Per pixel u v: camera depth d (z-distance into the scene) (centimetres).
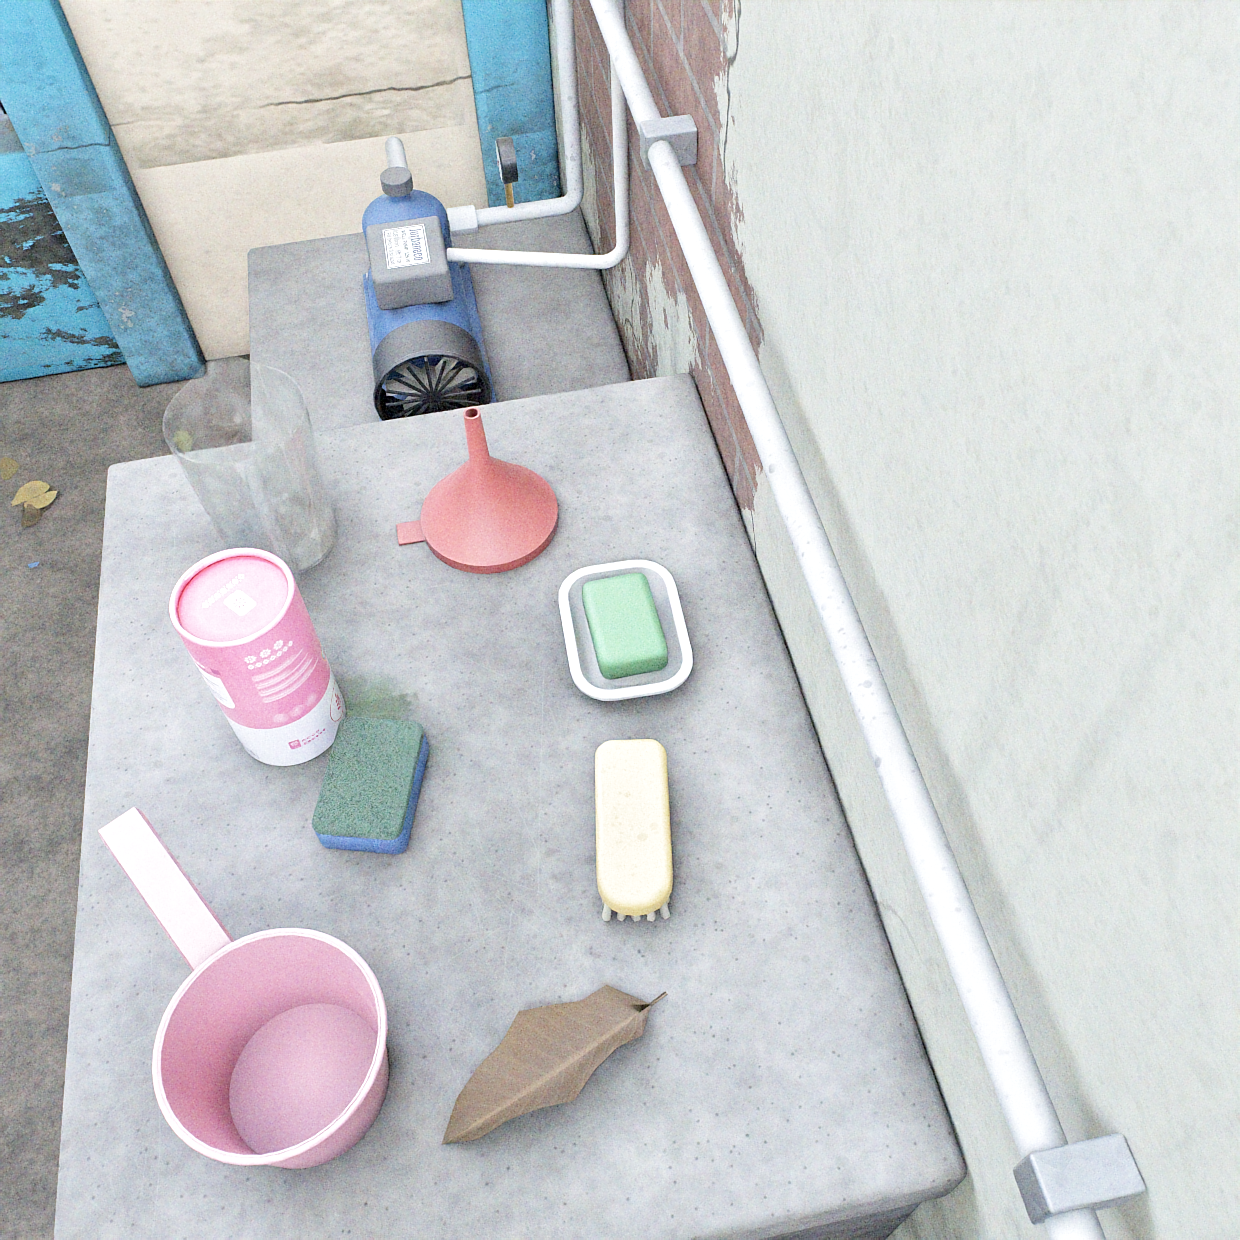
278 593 80.2
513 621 97.8
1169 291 37.1
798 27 67.2
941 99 50.7
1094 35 38.6
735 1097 75.5
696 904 83.1
